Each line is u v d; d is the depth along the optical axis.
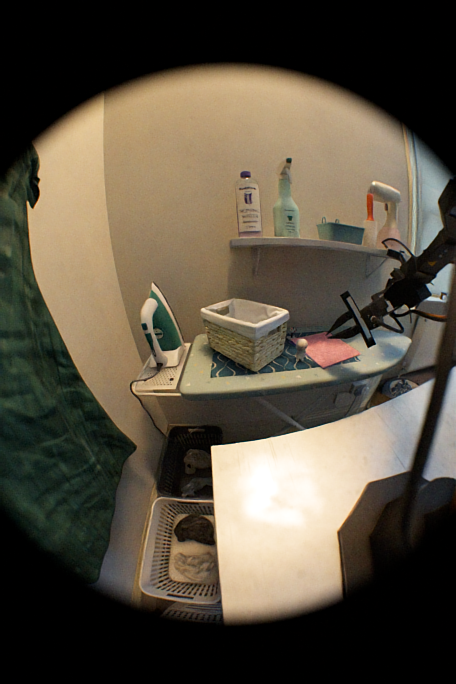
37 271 0.264
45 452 0.197
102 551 0.195
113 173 0.424
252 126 0.360
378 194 0.371
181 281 0.666
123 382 0.660
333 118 0.299
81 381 0.331
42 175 0.187
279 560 0.107
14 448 0.138
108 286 0.582
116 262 0.610
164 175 0.458
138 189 0.475
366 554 0.080
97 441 0.378
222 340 0.543
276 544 0.125
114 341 0.624
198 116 0.332
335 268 0.636
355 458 0.205
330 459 0.217
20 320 0.181
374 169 0.394
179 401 0.973
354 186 0.453
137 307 0.709
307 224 0.557
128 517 0.437
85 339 0.459
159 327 0.545
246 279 0.668
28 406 0.180
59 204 0.277
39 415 0.198
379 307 0.311
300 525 0.141
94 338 0.504
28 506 0.116
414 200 0.633
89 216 0.414
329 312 0.732
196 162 0.440
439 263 0.142
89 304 0.479
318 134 0.354
